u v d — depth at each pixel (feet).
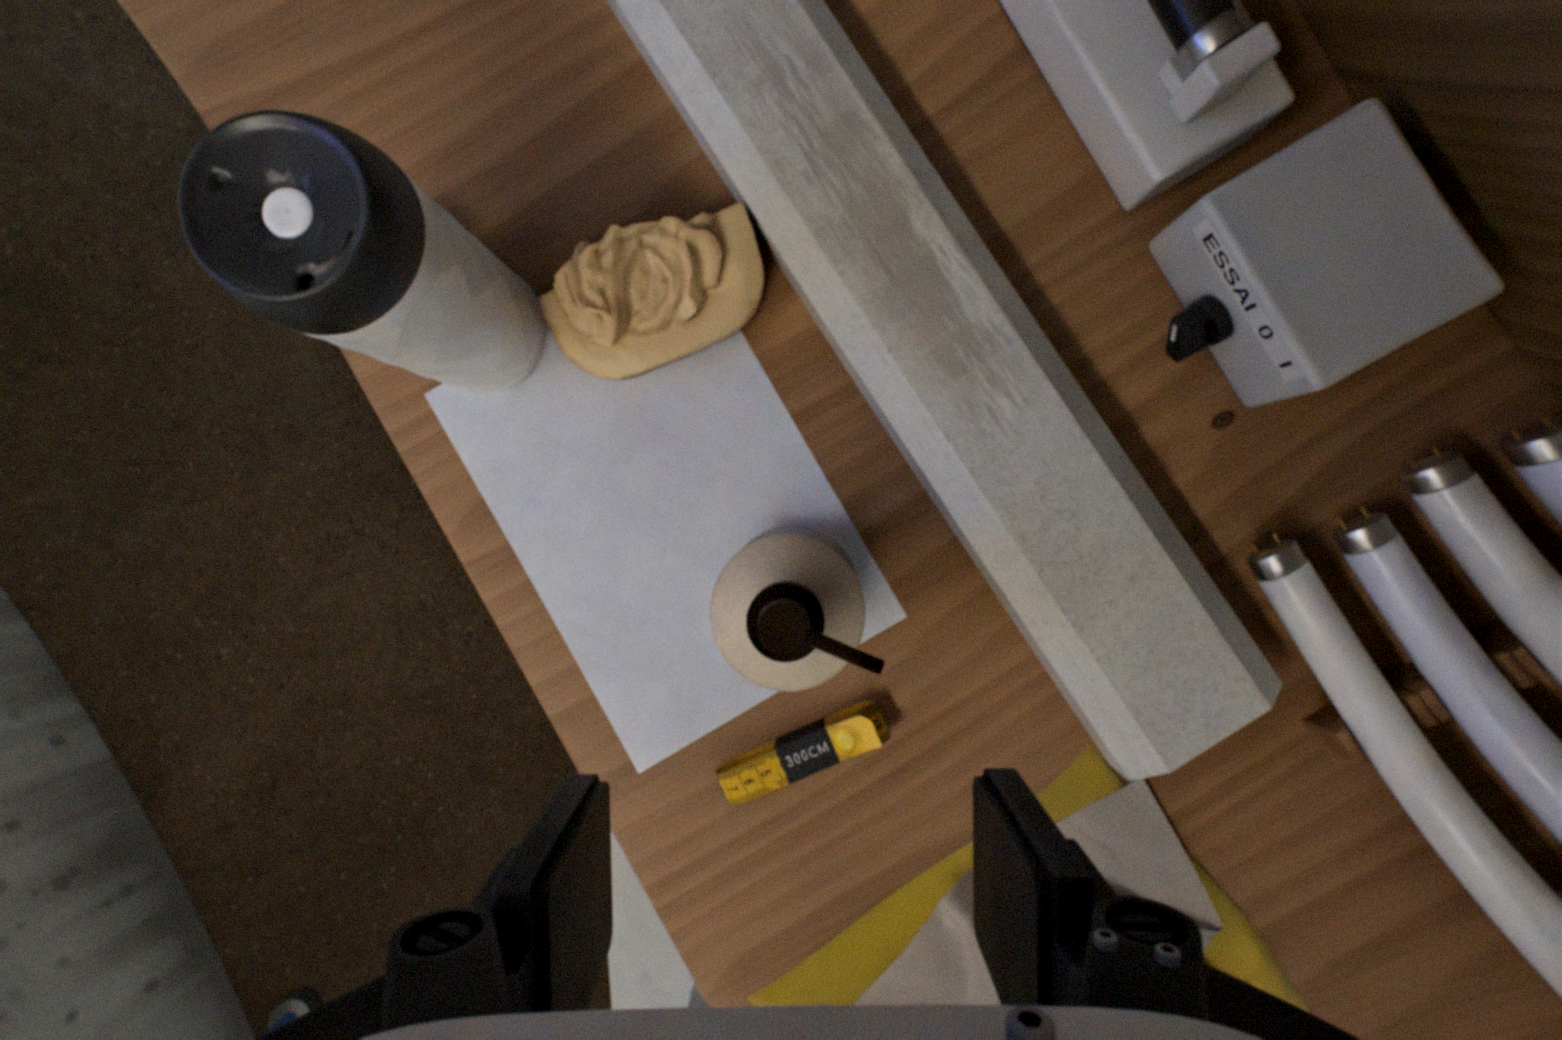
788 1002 1.542
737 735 1.563
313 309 1.007
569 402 1.589
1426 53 1.417
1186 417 1.552
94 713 4.547
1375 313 1.320
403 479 4.530
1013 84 1.579
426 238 1.087
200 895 4.504
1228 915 1.522
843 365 1.575
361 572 4.523
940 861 1.543
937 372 1.418
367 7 1.622
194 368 4.581
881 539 1.564
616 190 1.597
